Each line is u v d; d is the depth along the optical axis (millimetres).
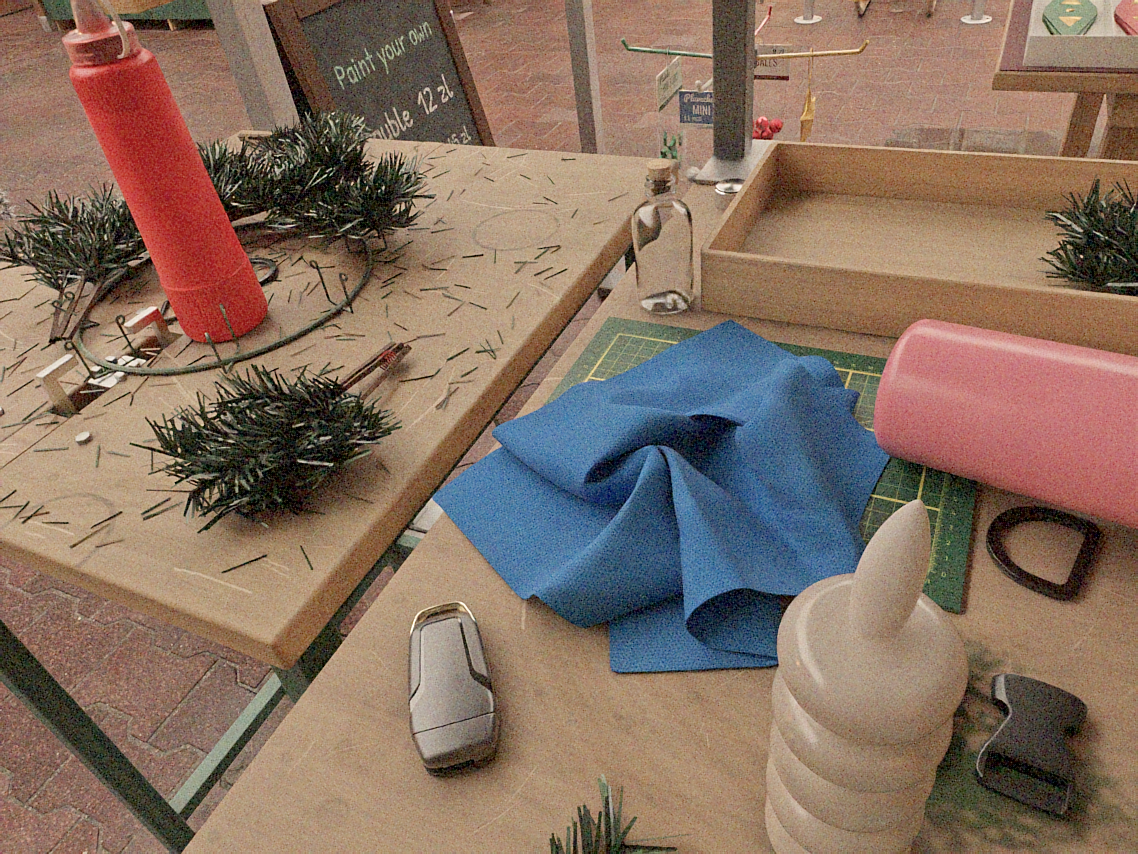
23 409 562
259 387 496
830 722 208
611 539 366
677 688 342
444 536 425
